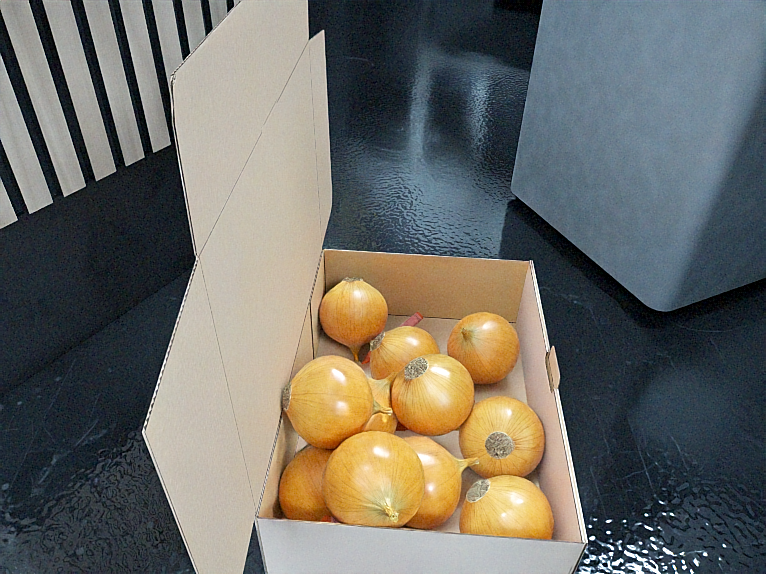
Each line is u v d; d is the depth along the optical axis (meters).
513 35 1.701
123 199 0.722
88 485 0.595
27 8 0.544
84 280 0.715
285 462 0.570
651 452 0.638
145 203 0.752
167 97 0.718
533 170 0.943
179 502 0.296
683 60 0.654
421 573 0.501
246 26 0.366
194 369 0.313
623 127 0.755
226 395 0.375
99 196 0.692
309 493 0.513
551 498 0.553
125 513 0.573
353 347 0.717
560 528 0.517
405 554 0.484
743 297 0.837
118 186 0.709
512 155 1.146
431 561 0.488
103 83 0.636
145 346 0.742
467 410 0.578
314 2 1.916
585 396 0.695
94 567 0.533
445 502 0.524
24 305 0.660
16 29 0.542
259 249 0.438
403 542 0.473
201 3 0.718
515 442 0.561
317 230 0.692
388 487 0.458
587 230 0.864
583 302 0.823
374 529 0.464
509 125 1.247
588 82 0.790
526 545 0.462
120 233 0.736
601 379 0.716
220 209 0.346
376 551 0.484
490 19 1.814
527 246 0.920
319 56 0.647
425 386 0.567
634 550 0.555
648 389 0.705
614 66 0.744
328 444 0.518
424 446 0.542
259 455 0.469
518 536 0.489
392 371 0.638
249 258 0.412
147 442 0.258
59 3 0.566
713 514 0.584
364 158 1.124
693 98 0.655
